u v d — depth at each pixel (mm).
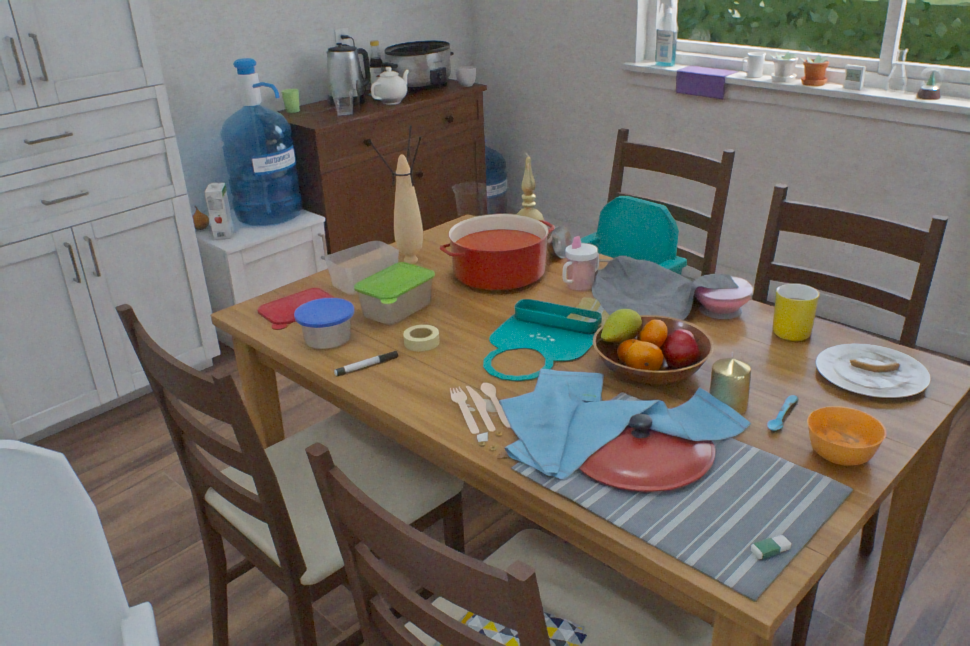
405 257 2202
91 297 2784
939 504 2424
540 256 2025
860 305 3323
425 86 3755
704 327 1834
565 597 1527
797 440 1459
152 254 2900
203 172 3429
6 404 2695
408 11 3929
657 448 1399
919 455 1441
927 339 3186
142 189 2808
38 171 2552
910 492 1739
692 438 1422
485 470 1429
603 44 3737
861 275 3290
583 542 1393
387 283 1908
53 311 2715
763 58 3267
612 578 1571
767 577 1175
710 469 1394
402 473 1868
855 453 1352
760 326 1828
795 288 1787
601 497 1339
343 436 2003
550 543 1660
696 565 1201
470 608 1046
